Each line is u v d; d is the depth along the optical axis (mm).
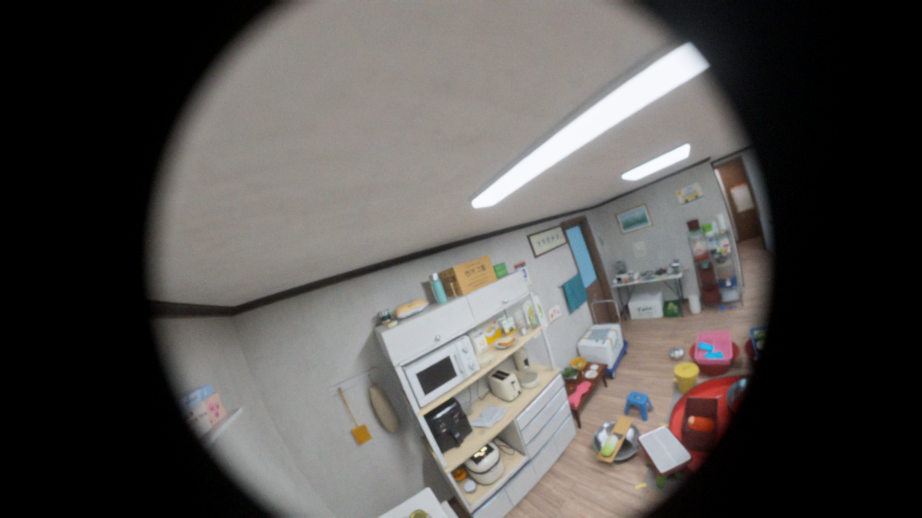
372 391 1218
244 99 140
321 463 982
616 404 1721
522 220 2065
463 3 139
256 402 857
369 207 546
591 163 836
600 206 3642
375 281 1485
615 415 1598
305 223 473
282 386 1017
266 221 377
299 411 1025
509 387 1446
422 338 1174
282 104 173
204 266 391
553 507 1009
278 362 1043
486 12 153
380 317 1311
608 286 3348
